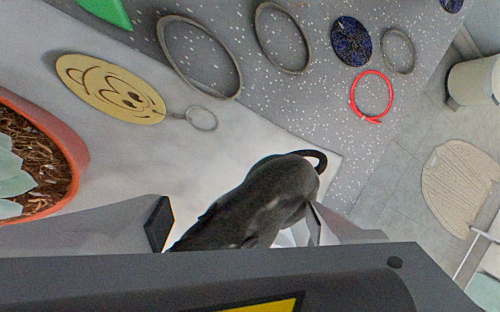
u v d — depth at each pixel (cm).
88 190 23.3
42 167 17.1
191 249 10.4
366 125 36.9
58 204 17.5
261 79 27.0
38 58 20.3
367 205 141.4
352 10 29.5
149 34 22.1
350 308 5.1
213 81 24.9
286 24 26.5
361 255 9.3
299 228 36.8
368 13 30.7
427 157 152.7
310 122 32.1
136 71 22.2
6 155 15.2
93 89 21.3
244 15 24.5
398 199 152.3
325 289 5.2
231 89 25.9
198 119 25.2
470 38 123.3
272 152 30.6
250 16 24.8
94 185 23.3
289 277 5.3
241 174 29.5
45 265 5.3
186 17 22.8
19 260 5.3
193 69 23.9
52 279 5.1
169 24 22.4
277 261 7.6
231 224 11.5
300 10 26.8
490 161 186.4
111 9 20.4
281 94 28.8
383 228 154.0
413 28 34.7
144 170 24.5
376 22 31.6
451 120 152.0
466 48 130.3
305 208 15.3
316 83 30.5
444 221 181.4
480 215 204.8
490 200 205.2
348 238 10.7
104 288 5.1
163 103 23.1
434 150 153.4
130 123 23.0
